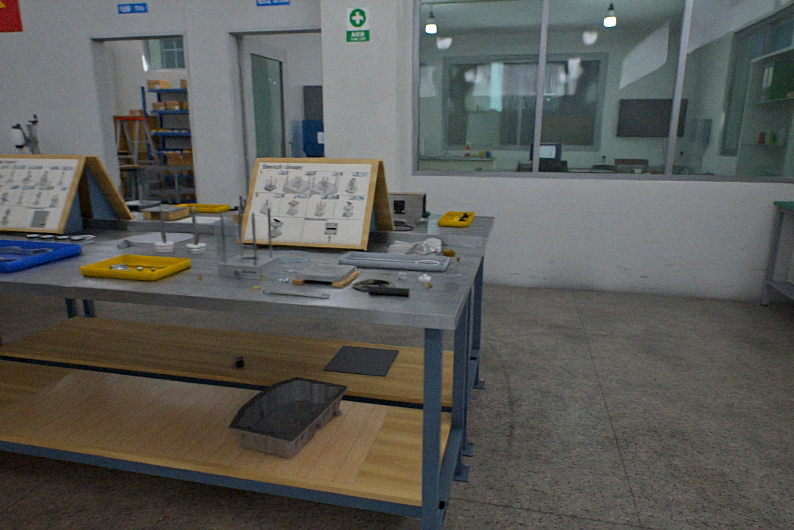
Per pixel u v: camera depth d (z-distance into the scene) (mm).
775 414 2430
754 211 3942
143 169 8331
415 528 1716
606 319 3681
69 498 1850
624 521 1751
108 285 1373
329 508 1806
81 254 1726
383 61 4089
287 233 1824
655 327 3530
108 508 1801
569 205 4227
